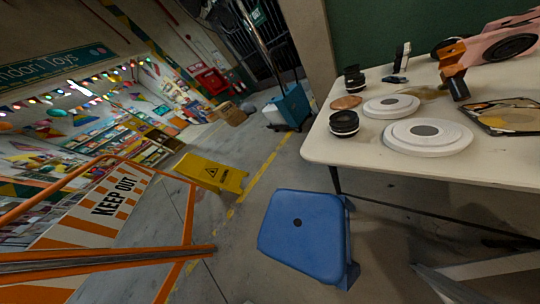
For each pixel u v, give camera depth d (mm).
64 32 1688
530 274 345
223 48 3351
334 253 307
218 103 3702
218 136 2628
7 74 1443
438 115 213
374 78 408
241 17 4294
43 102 2138
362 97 356
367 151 225
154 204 1702
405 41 562
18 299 311
